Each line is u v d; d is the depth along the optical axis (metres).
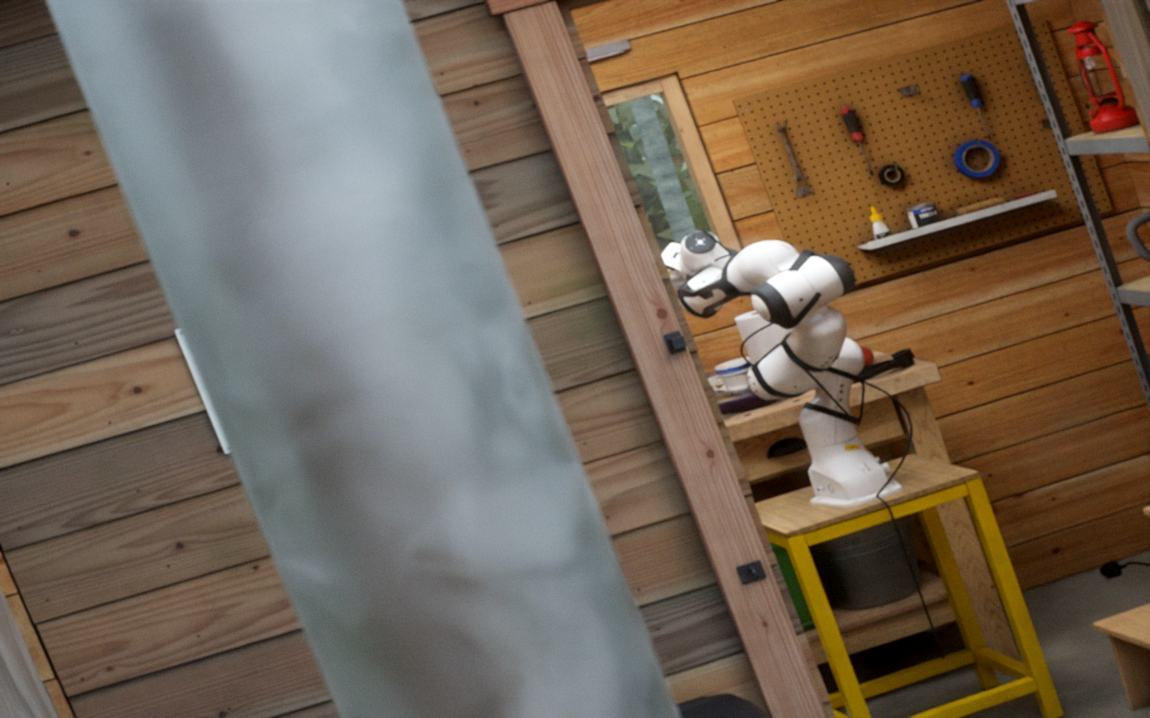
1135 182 6.209
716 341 6.050
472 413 0.832
